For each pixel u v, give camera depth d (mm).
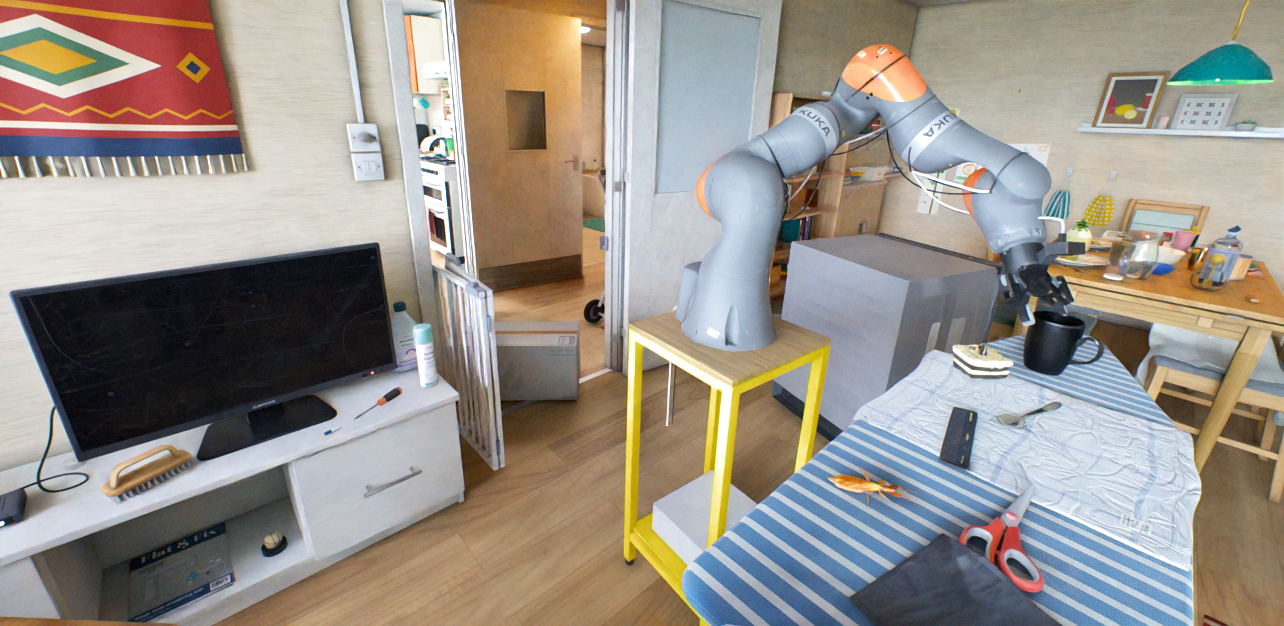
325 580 1471
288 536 1524
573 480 1905
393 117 1638
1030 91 3727
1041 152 3751
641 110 2245
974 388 895
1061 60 3567
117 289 1145
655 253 2533
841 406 2039
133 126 1230
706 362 1099
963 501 625
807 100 3090
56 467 1246
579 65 3751
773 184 1058
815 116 1118
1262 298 1915
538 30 3503
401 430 1532
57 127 1148
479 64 3343
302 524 1419
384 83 1595
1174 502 633
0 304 1167
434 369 1656
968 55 3963
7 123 1102
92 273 1257
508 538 1636
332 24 1463
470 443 2002
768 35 2557
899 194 4552
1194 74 2059
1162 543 569
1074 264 2287
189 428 1306
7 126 1103
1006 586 500
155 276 1185
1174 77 2141
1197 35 3087
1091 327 2365
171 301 1216
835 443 730
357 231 1652
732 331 1169
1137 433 776
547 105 3692
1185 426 2046
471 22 3242
